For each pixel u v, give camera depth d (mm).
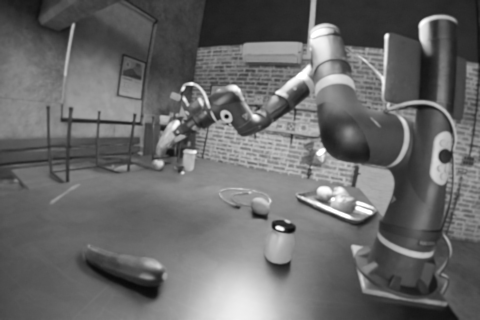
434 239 314
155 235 488
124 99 2383
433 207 322
